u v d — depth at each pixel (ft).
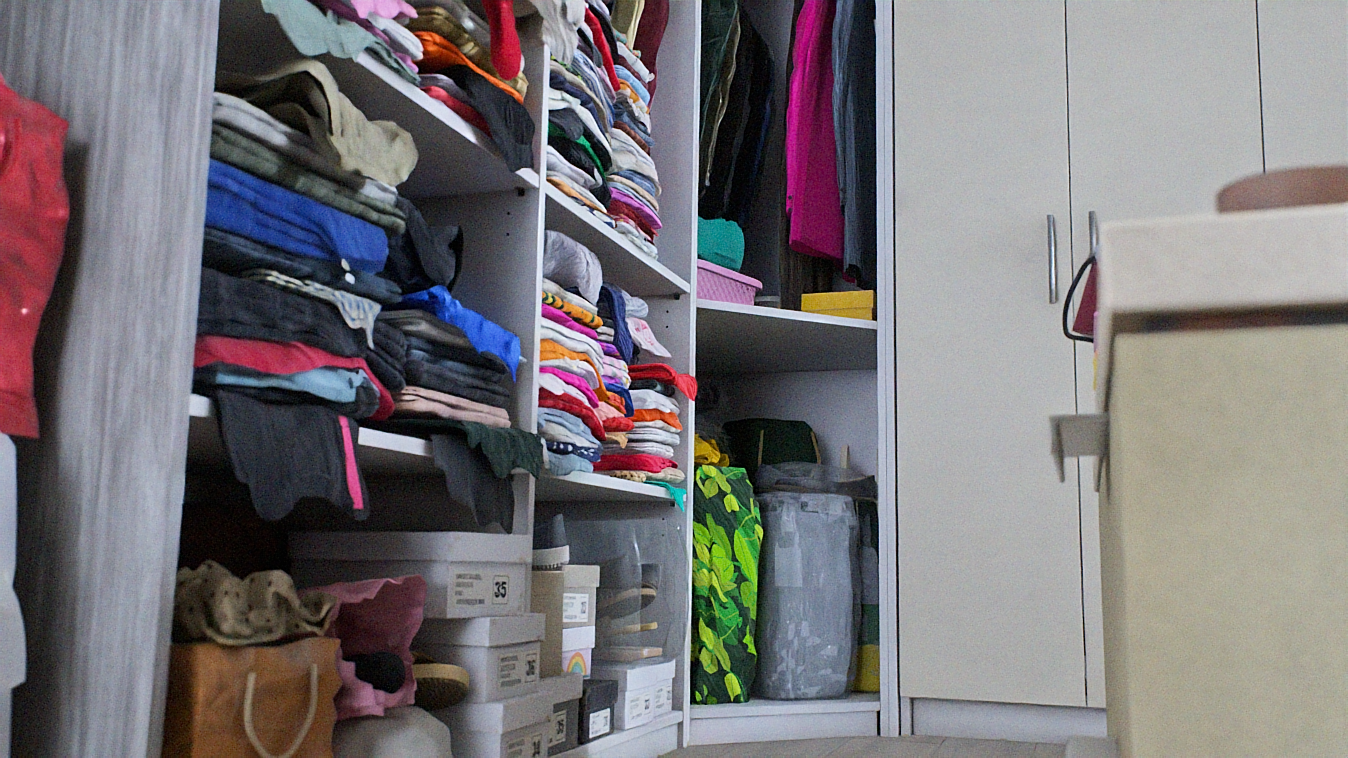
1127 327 1.815
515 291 5.753
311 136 4.014
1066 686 7.982
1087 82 8.512
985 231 8.588
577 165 6.430
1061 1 8.655
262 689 3.683
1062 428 2.481
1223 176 8.133
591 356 6.380
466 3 5.514
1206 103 8.237
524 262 5.760
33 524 3.430
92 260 3.503
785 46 11.217
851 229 9.145
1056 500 8.170
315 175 4.167
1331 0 8.082
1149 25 8.434
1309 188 1.788
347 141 4.068
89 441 3.410
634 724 6.815
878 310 8.753
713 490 8.125
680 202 8.109
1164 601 1.642
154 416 3.351
